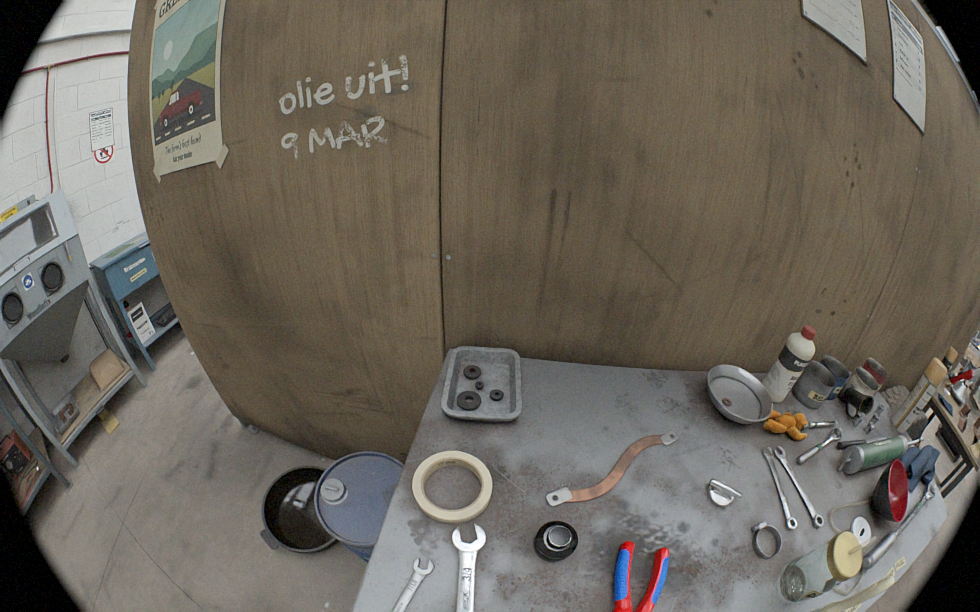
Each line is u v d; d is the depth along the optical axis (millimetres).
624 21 298
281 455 1087
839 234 363
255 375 842
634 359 580
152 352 1416
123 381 952
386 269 555
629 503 326
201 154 466
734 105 323
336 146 447
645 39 306
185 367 1395
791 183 354
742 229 417
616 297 519
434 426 438
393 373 695
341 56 366
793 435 359
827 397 426
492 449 409
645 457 389
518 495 345
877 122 218
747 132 338
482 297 556
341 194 491
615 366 595
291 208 516
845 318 442
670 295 501
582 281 513
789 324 483
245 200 518
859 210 323
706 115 343
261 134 442
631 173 413
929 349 378
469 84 381
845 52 182
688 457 379
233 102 407
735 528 257
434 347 633
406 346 644
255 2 294
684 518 292
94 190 823
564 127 396
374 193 484
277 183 492
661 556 239
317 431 938
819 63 224
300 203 508
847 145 276
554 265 507
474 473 372
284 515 841
